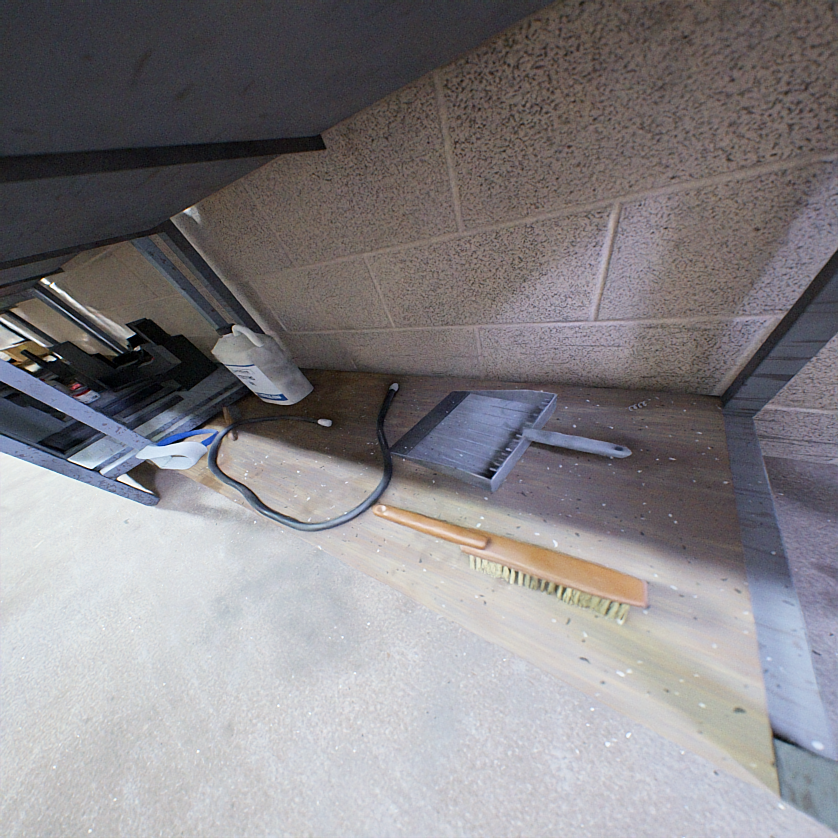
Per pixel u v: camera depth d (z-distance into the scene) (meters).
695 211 0.339
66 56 0.127
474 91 0.336
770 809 0.287
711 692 0.233
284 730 0.423
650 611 0.280
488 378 0.714
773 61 0.248
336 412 0.716
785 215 0.313
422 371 0.803
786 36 0.238
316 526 0.442
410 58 0.229
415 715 0.401
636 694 0.241
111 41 0.127
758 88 0.261
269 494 0.544
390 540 0.408
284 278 0.732
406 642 0.470
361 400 0.731
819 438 0.492
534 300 0.506
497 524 0.387
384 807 0.347
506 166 0.377
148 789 0.410
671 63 0.269
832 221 0.304
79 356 1.211
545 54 0.294
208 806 0.383
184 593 0.642
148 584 0.686
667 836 0.289
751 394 0.409
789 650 0.250
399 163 0.425
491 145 0.367
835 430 0.470
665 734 0.222
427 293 0.588
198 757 0.423
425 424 0.586
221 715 0.455
